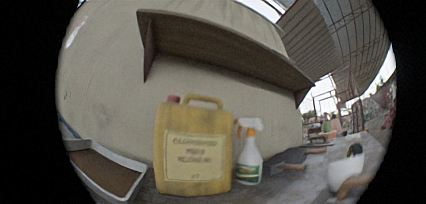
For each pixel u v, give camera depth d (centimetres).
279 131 59.4
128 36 33.5
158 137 15.5
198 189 14.4
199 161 17.3
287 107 71.6
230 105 49.5
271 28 119.3
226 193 16.5
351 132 119.8
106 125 19.0
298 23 156.0
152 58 36.5
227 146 21.2
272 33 111.9
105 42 23.7
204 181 15.8
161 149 14.9
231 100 50.7
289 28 172.1
